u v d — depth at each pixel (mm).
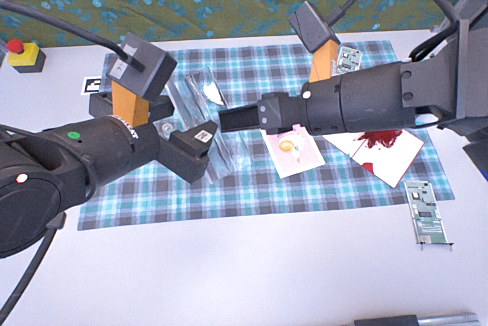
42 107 735
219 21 782
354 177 653
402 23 834
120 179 649
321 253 582
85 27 768
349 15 793
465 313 528
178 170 257
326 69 241
